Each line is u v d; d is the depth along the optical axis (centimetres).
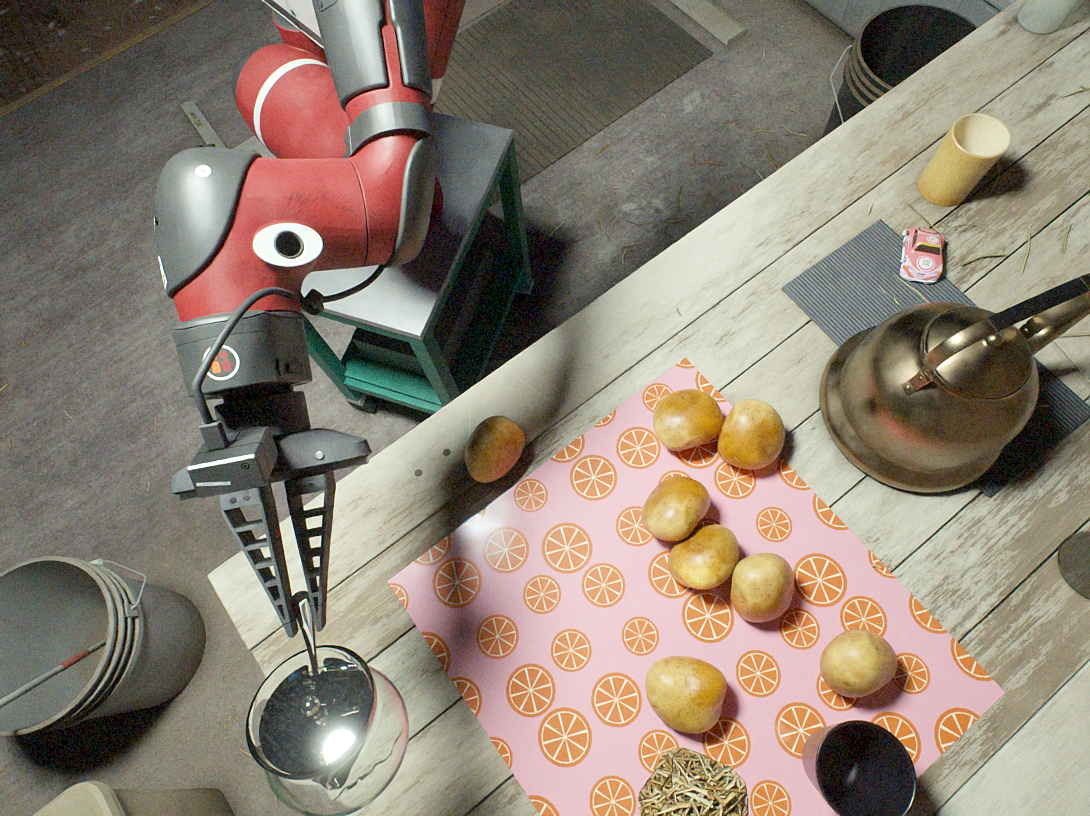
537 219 193.2
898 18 168.0
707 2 217.4
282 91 82.2
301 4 77.7
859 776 69.3
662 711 69.9
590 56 214.2
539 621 78.0
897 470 78.7
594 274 185.6
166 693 147.0
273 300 47.9
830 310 89.7
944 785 69.9
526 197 196.2
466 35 220.0
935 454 73.3
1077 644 73.9
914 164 97.9
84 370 183.9
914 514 79.9
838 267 92.0
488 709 74.9
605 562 79.9
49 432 177.8
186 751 148.0
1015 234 92.7
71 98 221.0
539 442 85.9
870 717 72.5
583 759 72.6
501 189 139.4
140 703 140.8
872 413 75.6
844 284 91.0
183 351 44.3
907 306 89.3
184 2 232.6
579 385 88.3
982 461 78.3
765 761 71.5
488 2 225.1
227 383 44.0
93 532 167.2
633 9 220.5
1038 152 97.4
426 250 118.2
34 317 191.0
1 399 182.2
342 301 115.5
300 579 81.3
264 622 79.7
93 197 205.5
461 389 151.4
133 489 170.7
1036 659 73.6
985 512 79.6
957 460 73.8
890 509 80.3
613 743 73.0
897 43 174.5
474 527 82.3
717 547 72.9
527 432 86.4
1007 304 89.0
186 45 226.7
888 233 93.5
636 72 210.3
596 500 82.7
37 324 190.1
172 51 226.1
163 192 46.2
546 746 73.2
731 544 73.6
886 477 79.4
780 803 70.1
